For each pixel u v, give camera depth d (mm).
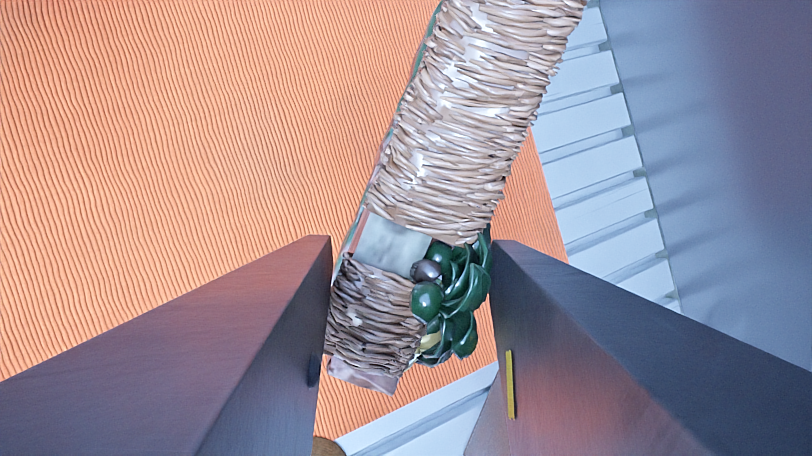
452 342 98
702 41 354
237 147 307
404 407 343
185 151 296
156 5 294
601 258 413
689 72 370
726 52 341
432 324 104
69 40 276
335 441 324
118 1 286
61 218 271
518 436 85
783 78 313
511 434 90
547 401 71
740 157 355
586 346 58
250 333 54
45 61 271
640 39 399
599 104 420
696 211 401
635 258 427
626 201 426
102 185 279
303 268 82
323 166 327
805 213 325
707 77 359
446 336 96
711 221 391
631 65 415
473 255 103
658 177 425
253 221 309
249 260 307
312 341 87
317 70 328
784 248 345
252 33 314
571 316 63
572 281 79
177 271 292
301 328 75
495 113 98
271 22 319
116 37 285
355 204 334
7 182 262
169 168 293
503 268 100
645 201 434
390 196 101
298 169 321
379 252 109
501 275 102
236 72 309
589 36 420
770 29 311
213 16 306
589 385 57
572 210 404
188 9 300
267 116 315
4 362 258
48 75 272
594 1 748
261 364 51
